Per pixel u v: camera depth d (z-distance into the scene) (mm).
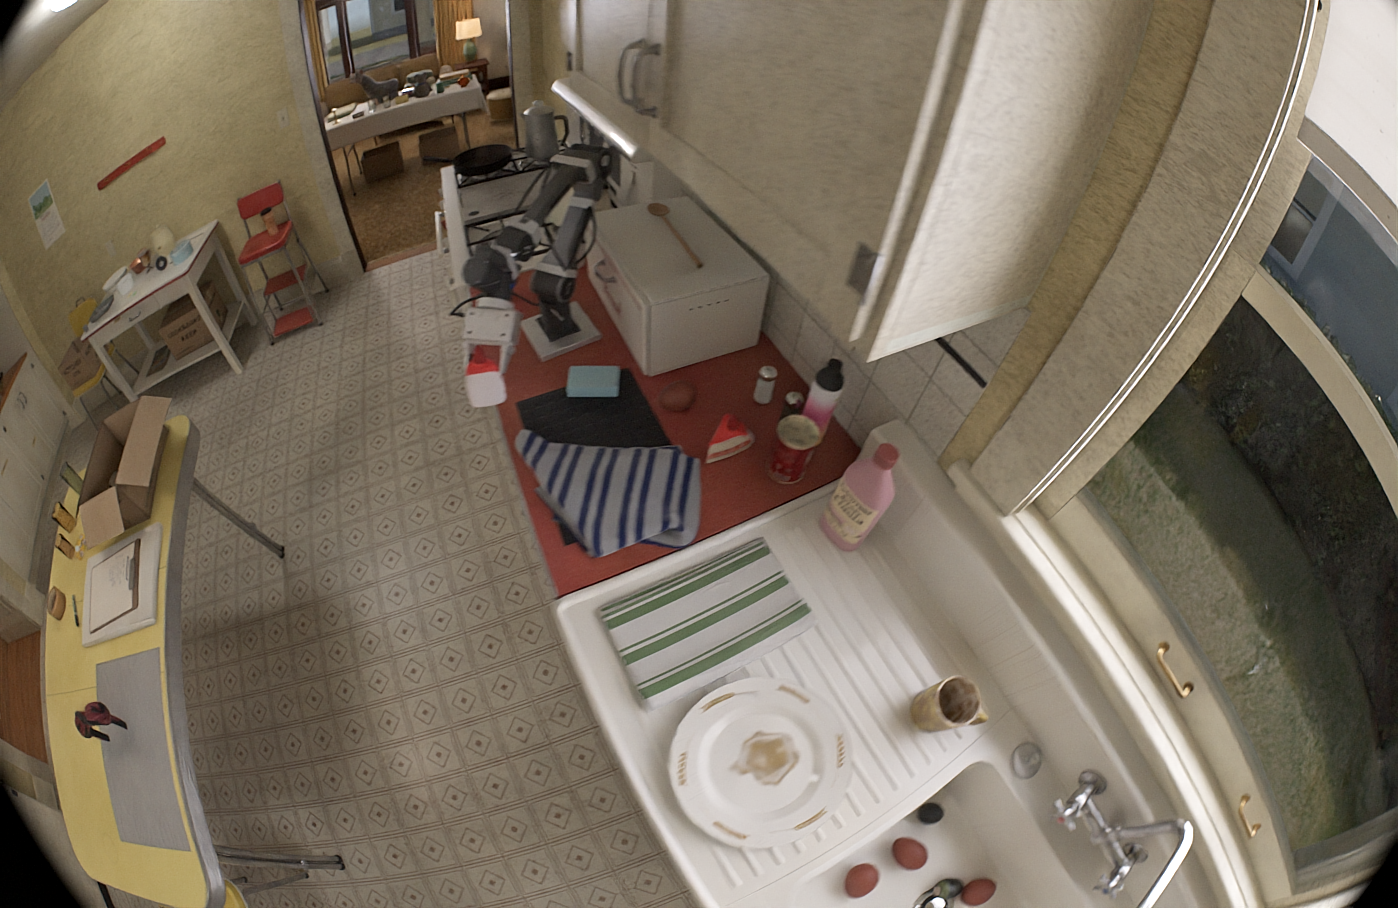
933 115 281
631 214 1134
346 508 1694
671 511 841
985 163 321
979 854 605
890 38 268
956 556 716
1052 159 356
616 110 757
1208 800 323
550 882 974
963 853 611
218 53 1190
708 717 626
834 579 804
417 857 927
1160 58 270
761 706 647
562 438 936
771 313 1135
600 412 987
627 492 848
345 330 2373
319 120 1901
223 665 1124
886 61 281
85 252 1145
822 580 804
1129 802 411
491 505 1807
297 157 1959
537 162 1810
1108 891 338
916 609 774
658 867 1055
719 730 624
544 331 1102
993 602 659
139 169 1220
